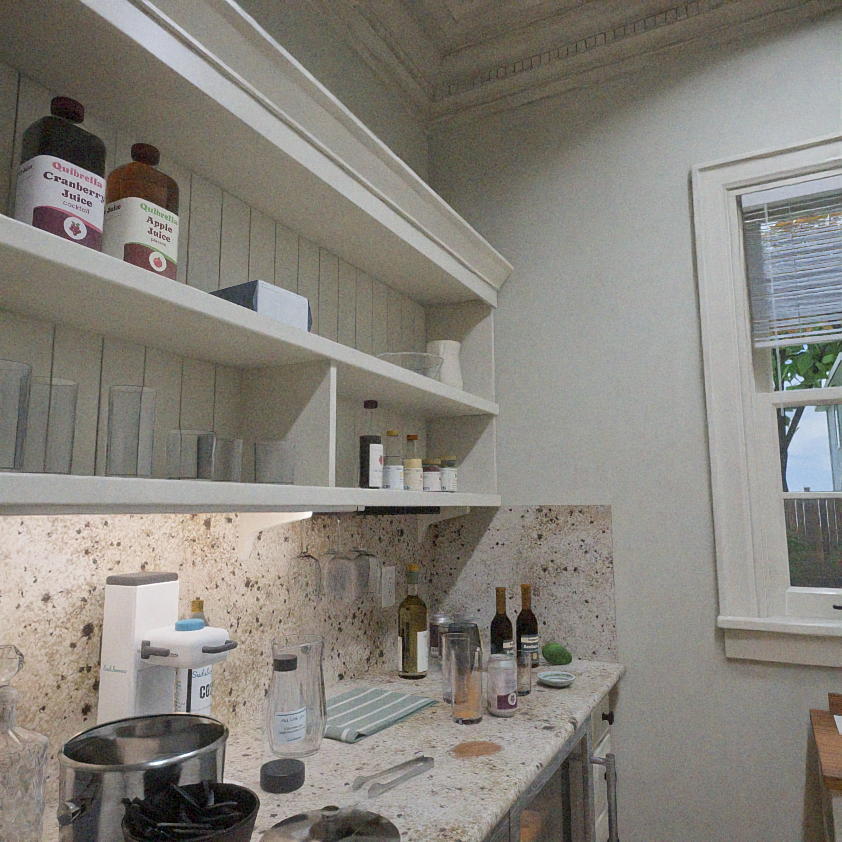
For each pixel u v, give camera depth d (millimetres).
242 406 1440
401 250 1790
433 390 1723
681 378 1913
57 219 906
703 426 1869
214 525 1338
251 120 1150
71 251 826
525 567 2045
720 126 1946
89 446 1115
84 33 969
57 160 914
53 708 1017
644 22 2042
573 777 1622
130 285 901
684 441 1888
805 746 1665
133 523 1168
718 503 1805
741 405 1824
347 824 880
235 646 1005
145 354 1233
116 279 882
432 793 1030
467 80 2320
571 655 1877
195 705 1155
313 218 1590
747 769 1718
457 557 2158
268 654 1454
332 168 1368
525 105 2262
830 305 1781
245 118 1136
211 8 1017
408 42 2186
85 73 1058
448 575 2166
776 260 1843
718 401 1847
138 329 1117
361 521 1824
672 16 1997
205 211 1393
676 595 1850
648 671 1860
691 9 1972
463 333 2225
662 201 2001
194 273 1354
